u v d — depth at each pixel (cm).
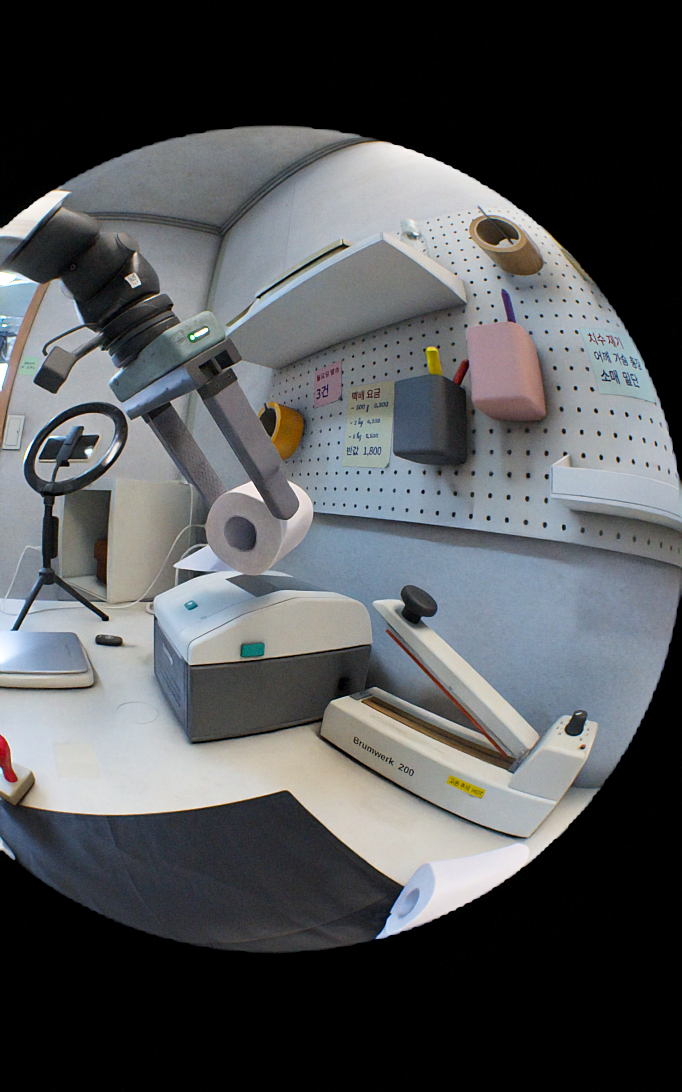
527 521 34.3
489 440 36.6
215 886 15.9
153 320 23.6
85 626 67.7
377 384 52.0
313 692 42.9
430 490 44.4
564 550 29.8
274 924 11.5
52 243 14.1
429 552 46.6
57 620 67.5
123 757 31.3
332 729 38.4
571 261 13.7
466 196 28.0
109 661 54.4
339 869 18.5
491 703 25.7
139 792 26.4
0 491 102.2
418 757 28.3
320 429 63.9
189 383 23.5
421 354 44.4
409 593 34.3
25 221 9.0
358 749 34.8
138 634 68.9
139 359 24.7
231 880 16.9
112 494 84.6
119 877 14.1
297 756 36.3
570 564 29.0
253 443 27.6
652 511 13.4
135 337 23.6
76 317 105.5
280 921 12.0
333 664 43.7
